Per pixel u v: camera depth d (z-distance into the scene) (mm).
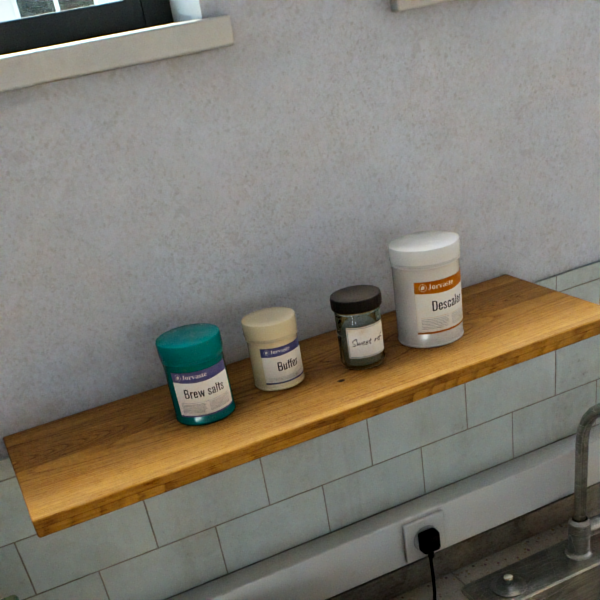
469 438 1508
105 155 1045
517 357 1134
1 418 1135
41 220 1047
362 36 1118
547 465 1558
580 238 1429
